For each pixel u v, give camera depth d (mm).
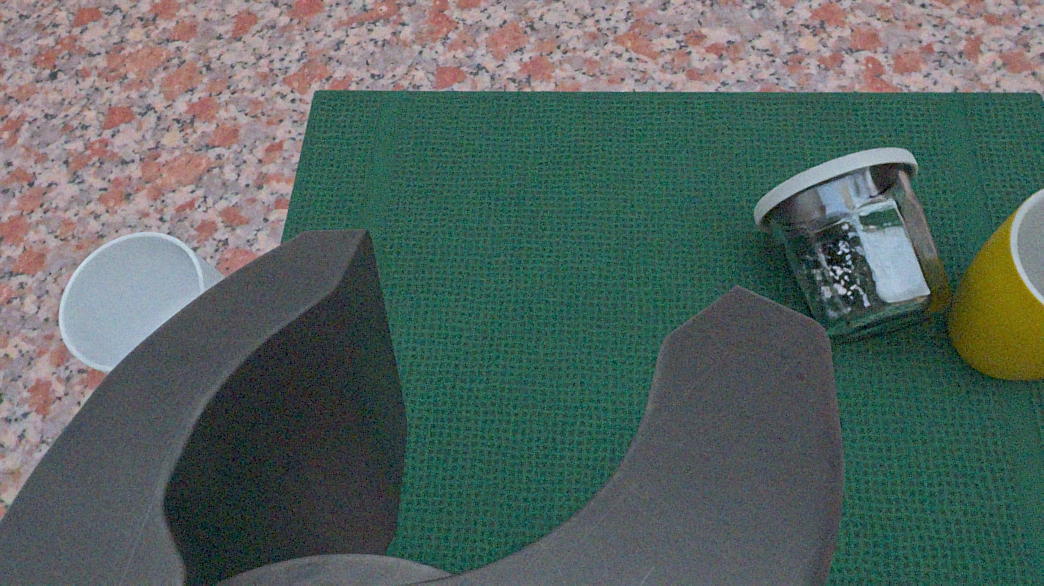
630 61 575
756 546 77
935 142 520
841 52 563
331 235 137
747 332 111
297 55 603
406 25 608
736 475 85
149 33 626
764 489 84
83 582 75
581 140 543
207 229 539
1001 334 391
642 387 462
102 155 575
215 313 112
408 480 448
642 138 540
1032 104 527
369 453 143
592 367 470
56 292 526
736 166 524
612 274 496
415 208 529
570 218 516
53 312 519
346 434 133
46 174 571
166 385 97
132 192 558
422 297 499
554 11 602
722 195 515
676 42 579
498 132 552
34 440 480
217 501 97
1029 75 542
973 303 405
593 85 568
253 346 104
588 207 519
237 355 102
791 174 518
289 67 598
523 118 556
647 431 90
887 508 421
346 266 126
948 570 406
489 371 474
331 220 530
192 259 415
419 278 505
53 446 89
